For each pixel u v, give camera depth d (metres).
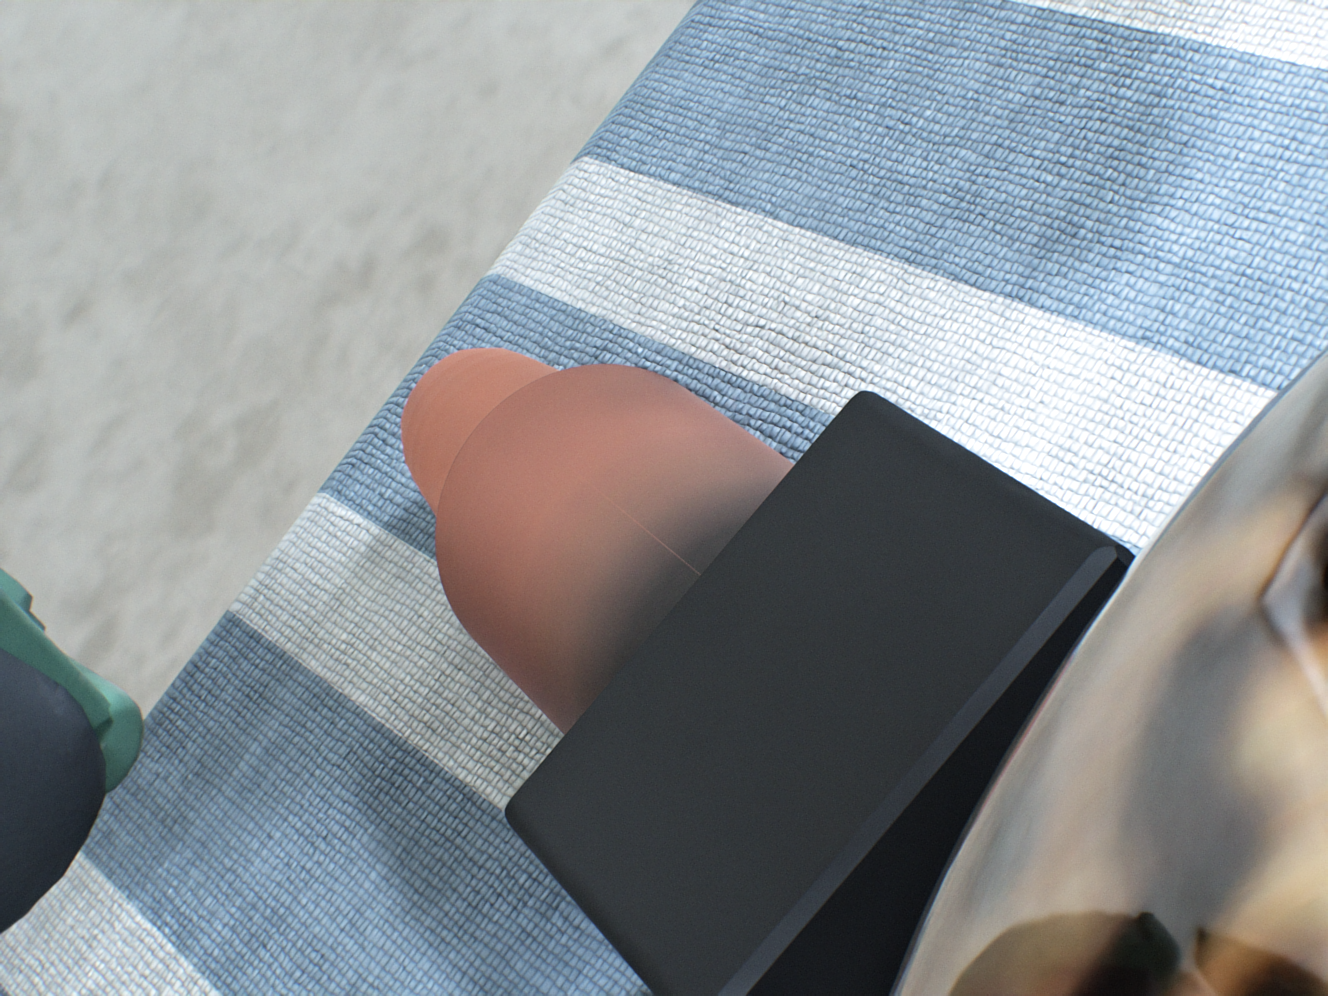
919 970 0.089
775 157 0.221
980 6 0.215
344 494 0.234
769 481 0.168
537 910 0.190
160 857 0.221
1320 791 0.077
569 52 0.286
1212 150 0.189
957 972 0.086
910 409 0.194
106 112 0.267
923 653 0.135
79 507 0.274
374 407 0.285
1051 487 0.181
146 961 0.215
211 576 0.282
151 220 0.272
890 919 0.131
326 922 0.203
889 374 0.197
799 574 0.146
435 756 0.206
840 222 0.211
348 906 0.203
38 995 0.222
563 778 0.149
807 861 0.131
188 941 0.213
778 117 0.224
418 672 0.213
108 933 0.220
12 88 0.263
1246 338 0.177
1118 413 0.181
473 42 0.282
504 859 0.195
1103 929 0.080
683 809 0.140
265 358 0.279
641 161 0.233
